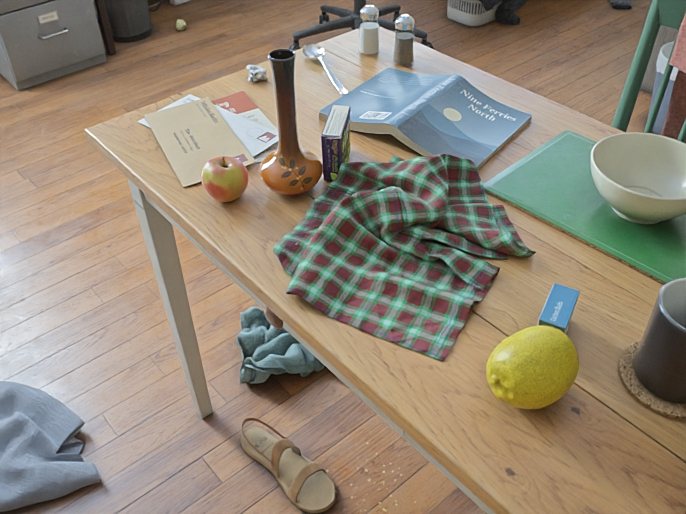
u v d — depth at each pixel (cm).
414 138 96.0
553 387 58.7
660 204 76.4
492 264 78.9
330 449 144.8
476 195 88.8
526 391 58.6
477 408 63.5
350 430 148.4
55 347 168.2
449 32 312.9
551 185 89.8
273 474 139.9
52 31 271.7
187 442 146.6
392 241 79.9
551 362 58.8
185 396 156.1
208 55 298.0
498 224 83.9
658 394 62.7
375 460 142.6
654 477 57.5
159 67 289.7
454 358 68.2
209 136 100.7
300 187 86.9
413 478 139.2
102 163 232.4
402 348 69.3
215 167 85.7
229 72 284.5
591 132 101.3
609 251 79.4
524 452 59.7
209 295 181.7
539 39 305.9
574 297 68.1
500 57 291.6
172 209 88.4
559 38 306.6
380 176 87.4
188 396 156.1
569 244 81.4
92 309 178.2
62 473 136.1
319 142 100.1
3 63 275.5
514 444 60.4
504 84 113.5
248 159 95.2
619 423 61.8
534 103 108.3
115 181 223.9
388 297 74.5
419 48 124.9
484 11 314.1
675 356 59.0
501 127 100.7
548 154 95.6
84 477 136.8
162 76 283.0
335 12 304.5
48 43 273.1
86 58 287.1
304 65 120.2
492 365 60.9
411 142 95.9
